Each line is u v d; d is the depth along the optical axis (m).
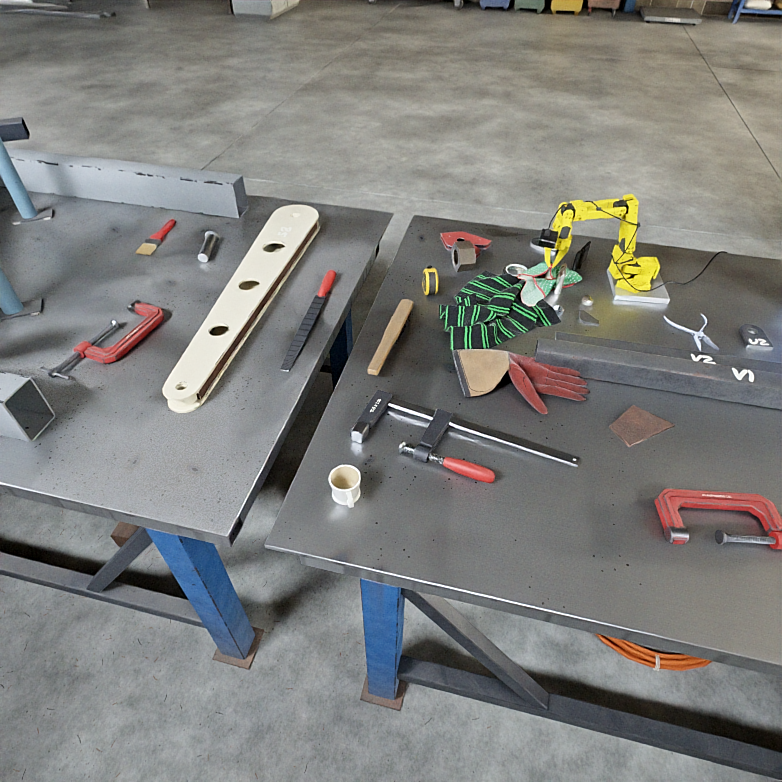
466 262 1.540
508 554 0.942
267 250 1.641
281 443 1.268
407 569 0.921
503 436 1.115
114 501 1.012
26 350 1.315
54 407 1.181
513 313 1.434
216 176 1.750
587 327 1.400
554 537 0.967
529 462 1.086
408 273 1.572
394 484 1.045
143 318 1.409
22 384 1.063
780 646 0.837
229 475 1.056
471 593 0.893
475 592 0.893
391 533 0.969
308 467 1.072
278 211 1.739
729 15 8.311
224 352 1.251
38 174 1.862
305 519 0.988
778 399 1.174
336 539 0.960
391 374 1.266
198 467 1.069
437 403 1.201
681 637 0.845
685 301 1.486
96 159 1.837
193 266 1.588
